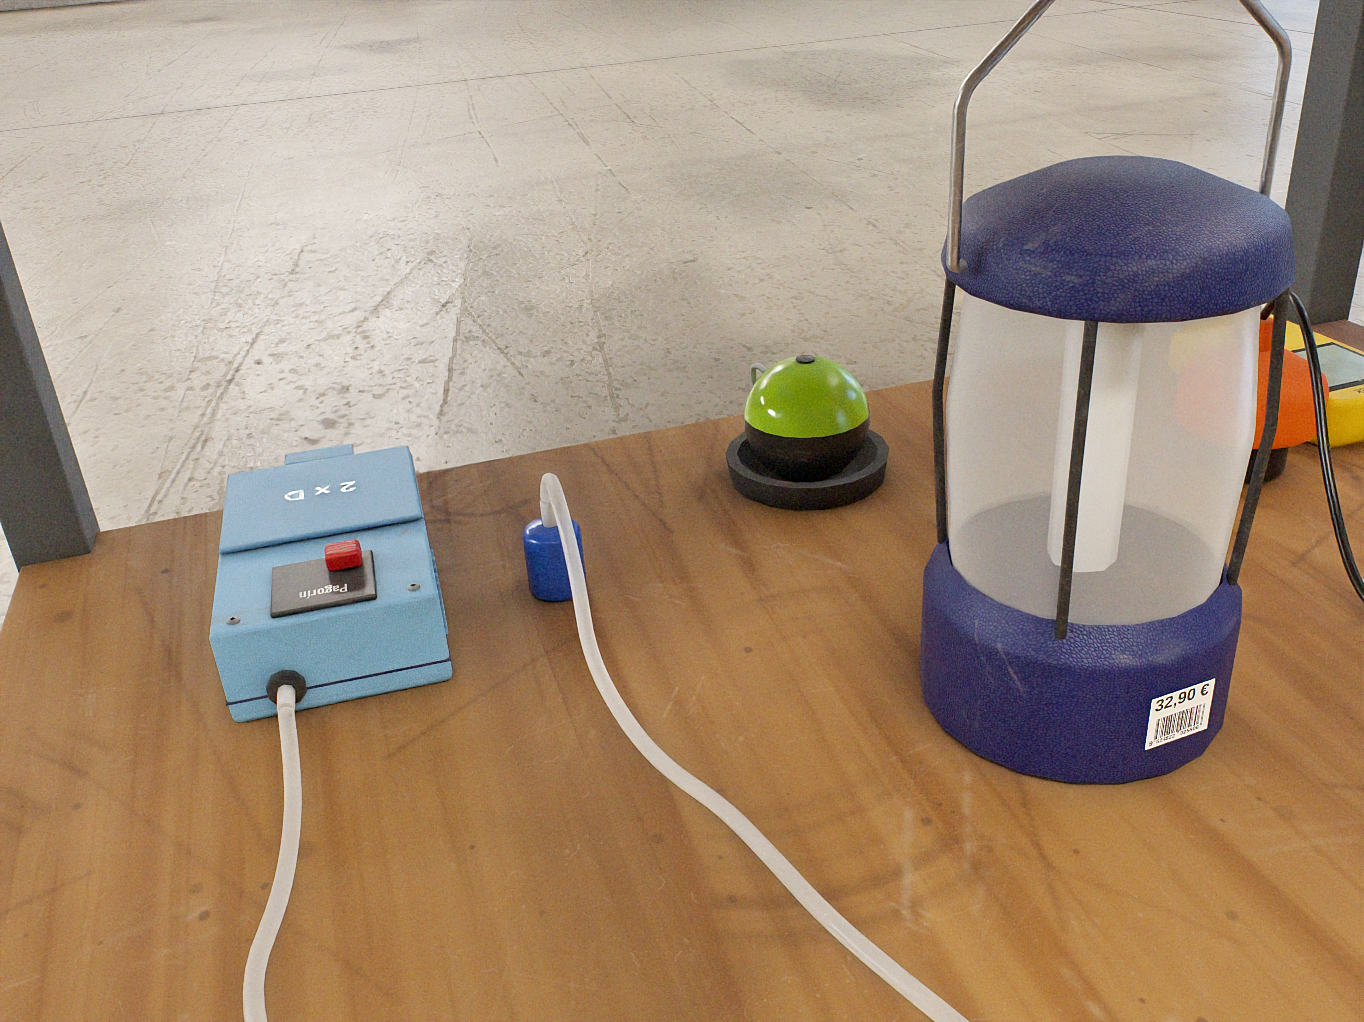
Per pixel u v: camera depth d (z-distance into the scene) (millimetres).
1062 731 416
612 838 417
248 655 473
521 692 493
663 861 407
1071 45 2811
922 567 559
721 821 422
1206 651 408
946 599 436
